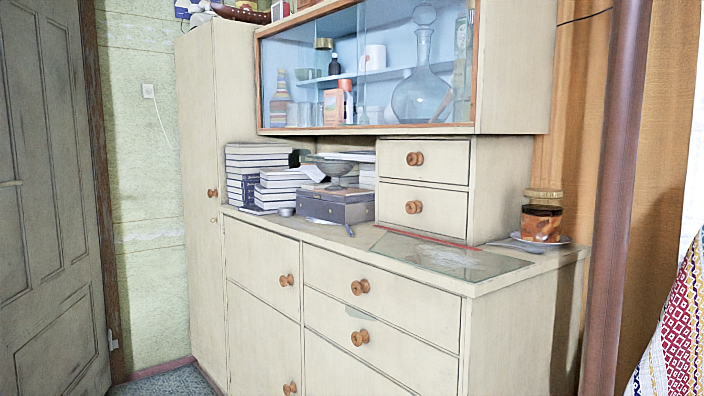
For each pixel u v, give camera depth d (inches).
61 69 62.31
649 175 36.60
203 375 81.15
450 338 32.80
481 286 30.38
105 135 72.44
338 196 50.02
